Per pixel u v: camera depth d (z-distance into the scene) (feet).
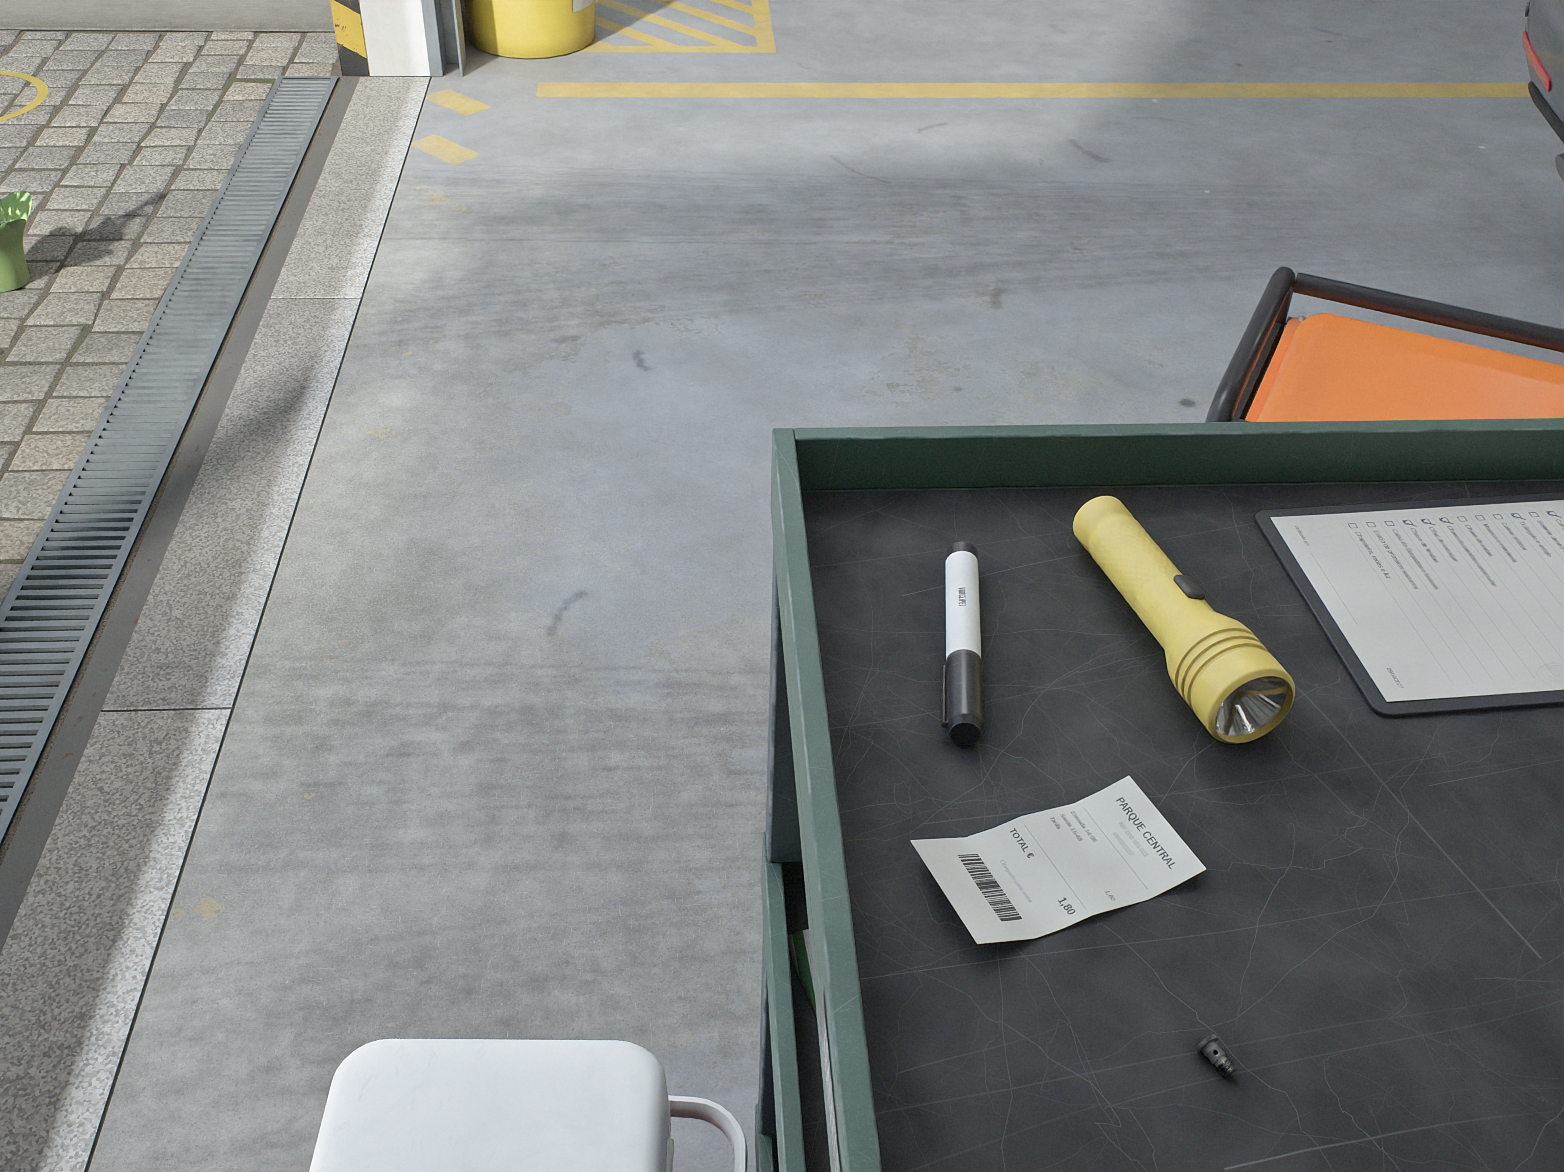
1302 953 2.038
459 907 5.597
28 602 6.872
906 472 2.822
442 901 5.617
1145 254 9.782
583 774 6.129
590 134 11.039
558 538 7.327
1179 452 2.830
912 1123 1.829
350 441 7.922
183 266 9.348
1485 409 5.939
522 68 11.995
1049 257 9.718
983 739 2.336
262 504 7.481
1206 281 9.517
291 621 6.810
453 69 11.942
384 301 9.071
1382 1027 1.951
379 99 11.441
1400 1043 1.933
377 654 6.655
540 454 7.873
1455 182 10.745
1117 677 2.453
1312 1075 1.894
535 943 5.480
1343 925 2.076
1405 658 2.491
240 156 10.601
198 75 11.727
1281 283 6.363
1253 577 2.662
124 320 8.838
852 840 2.172
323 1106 4.960
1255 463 2.856
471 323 8.896
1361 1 13.711
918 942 2.036
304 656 6.633
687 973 5.395
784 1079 2.971
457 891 5.654
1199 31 13.014
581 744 6.259
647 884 5.701
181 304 8.990
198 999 5.265
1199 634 2.339
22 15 12.611
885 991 1.974
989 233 9.962
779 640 2.982
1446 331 9.096
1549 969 2.028
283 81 11.681
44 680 6.481
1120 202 10.370
